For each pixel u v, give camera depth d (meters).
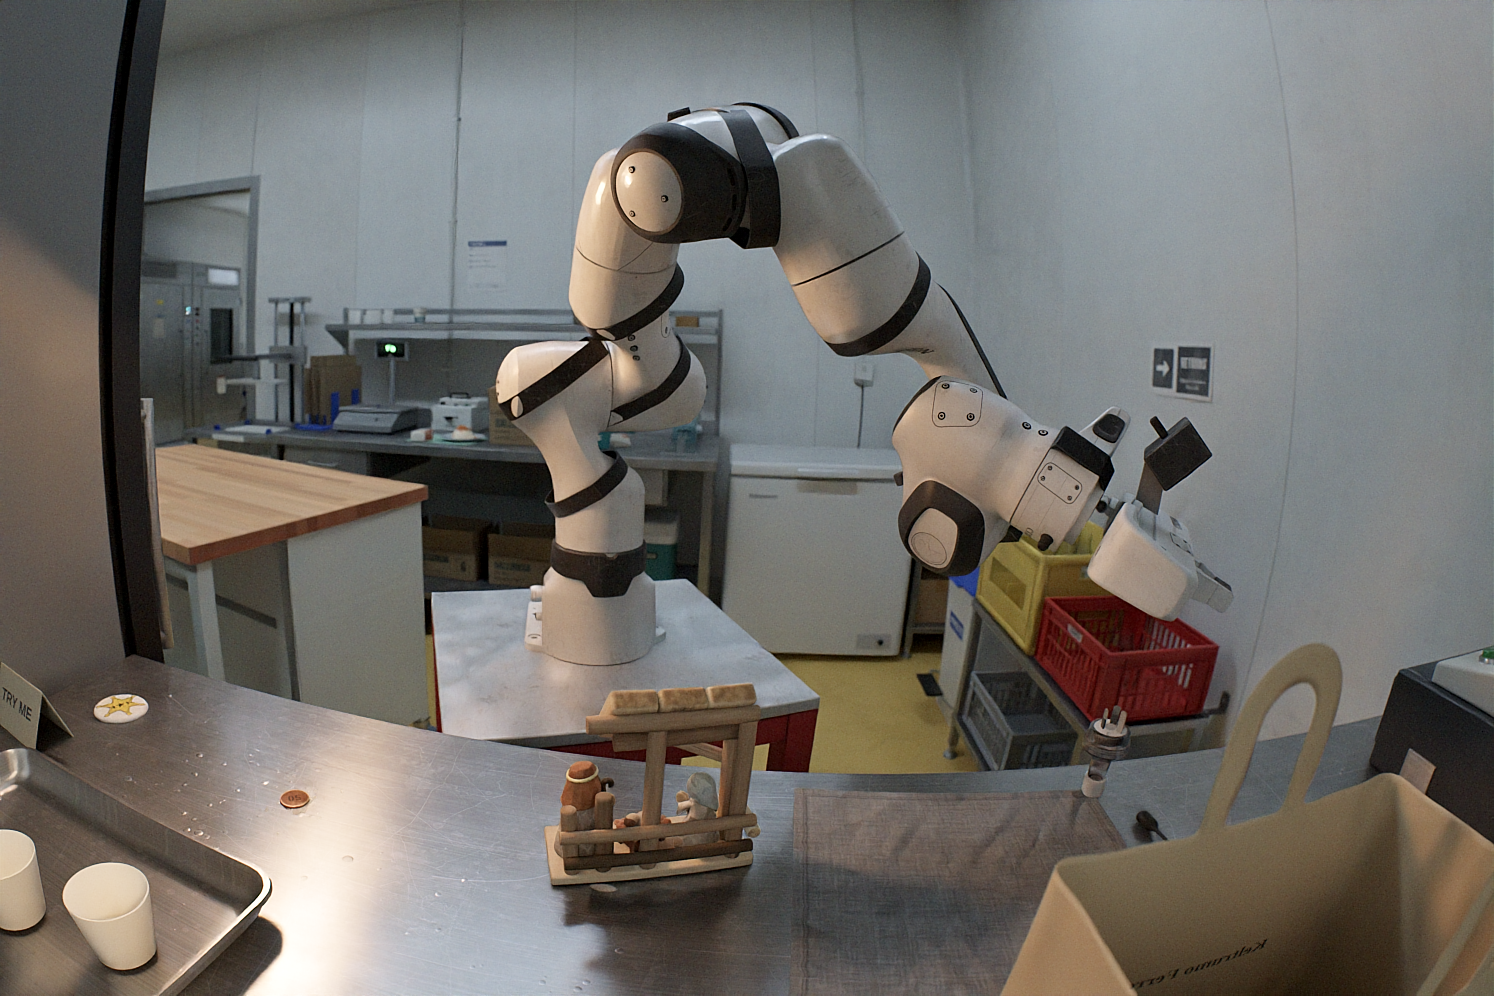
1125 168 1.635
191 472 2.040
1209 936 0.170
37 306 0.607
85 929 0.271
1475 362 0.504
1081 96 1.856
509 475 3.651
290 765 0.542
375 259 3.748
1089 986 0.136
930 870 0.398
